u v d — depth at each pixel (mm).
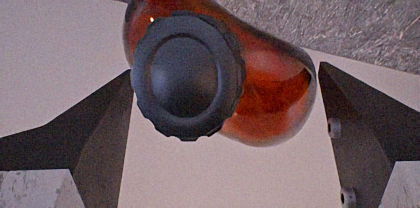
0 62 391
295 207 465
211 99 90
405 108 97
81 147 89
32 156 87
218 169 443
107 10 475
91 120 101
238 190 442
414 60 658
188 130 92
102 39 454
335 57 627
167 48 90
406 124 90
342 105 109
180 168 423
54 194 75
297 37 580
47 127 99
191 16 88
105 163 104
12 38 407
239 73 88
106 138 105
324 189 496
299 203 470
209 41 87
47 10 440
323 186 497
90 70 429
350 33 579
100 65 437
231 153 460
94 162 95
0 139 95
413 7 534
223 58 87
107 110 107
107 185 105
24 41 412
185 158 431
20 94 385
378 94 106
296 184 480
